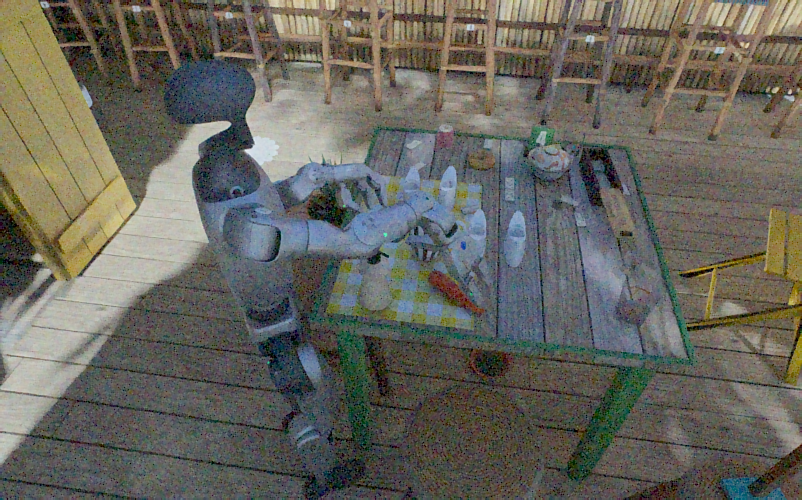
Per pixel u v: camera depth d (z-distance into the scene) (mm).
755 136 3107
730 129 3164
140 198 2612
